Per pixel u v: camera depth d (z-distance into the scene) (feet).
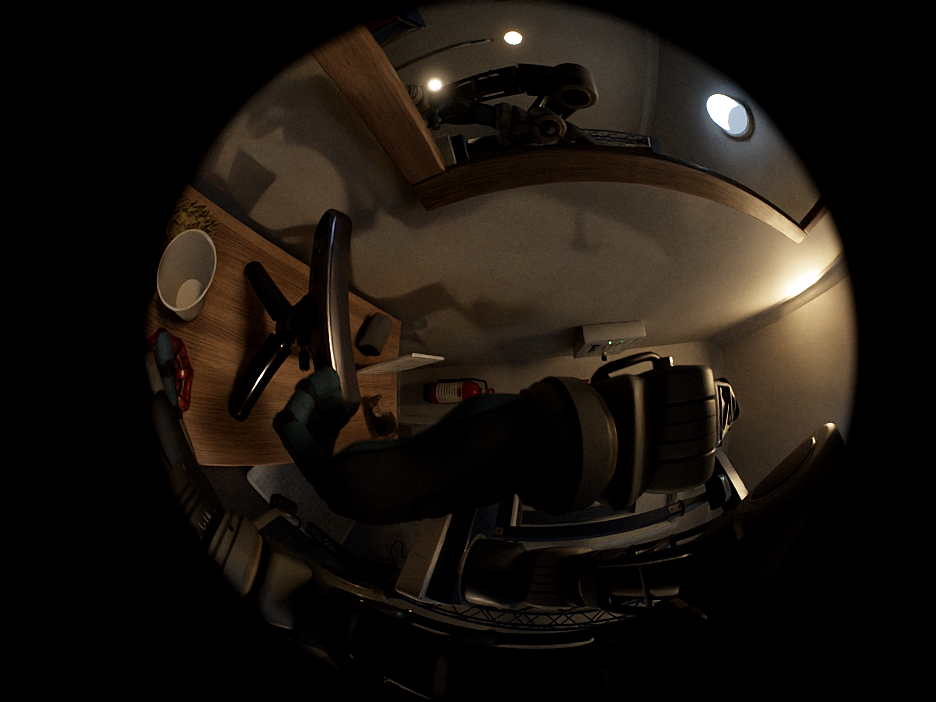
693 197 0.485
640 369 3.492
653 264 1.078
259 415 0.458
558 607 0.406
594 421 0.205
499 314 1.908
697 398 0.238
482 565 0.658
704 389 0.238
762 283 0.838
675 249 0.884
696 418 0.229
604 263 1.142
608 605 0.258
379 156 0.413
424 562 0.605
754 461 1.365
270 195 0.298
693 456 0.219
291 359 0.697
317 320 0.382
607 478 0.196
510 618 1.769
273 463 0.459
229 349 0.329
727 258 0.779
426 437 0.197
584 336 2.218
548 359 3.978
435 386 3.893
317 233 0.371
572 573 0.485
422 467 0.171
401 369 1.326
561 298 1.629
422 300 1.537
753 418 1.682
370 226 0.738
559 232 0.910
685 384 0.253
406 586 0.456
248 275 0.373
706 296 1.376
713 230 0.616
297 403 0.193
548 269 1.236
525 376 4.006
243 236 0.303
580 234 0.912
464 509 0.210
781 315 1.006
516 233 0.924
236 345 0.369
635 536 2.559
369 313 1.339
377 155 0.406
